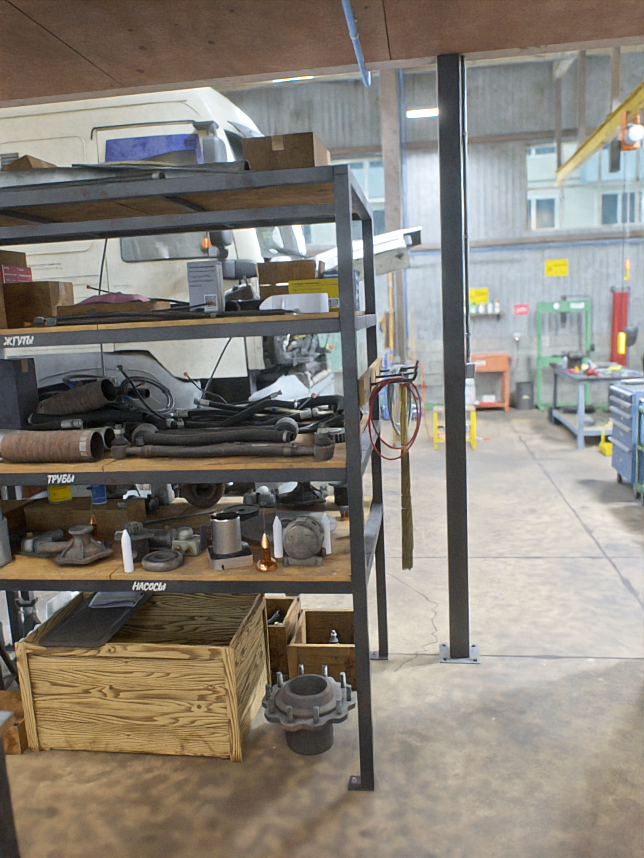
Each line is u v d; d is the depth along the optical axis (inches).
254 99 463.00
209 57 116.23
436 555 196.69
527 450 330.01
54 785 106.10
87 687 111.64
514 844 89.97
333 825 94.99
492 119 444.68
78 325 95.57
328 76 445.28
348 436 92.91
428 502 250.56
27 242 136.38
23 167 120.27
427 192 457.42
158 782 105.65
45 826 97.42
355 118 455.88
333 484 131.69
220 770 107.77
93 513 120.89
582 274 452.62
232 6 97.50
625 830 91.32
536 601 163.07
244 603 127.63
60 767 110.38
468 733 114.00
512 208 451.75
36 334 96.65
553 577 176.73
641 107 269.52
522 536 208.98
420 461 318.01
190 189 90.31
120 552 111.00
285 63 120.84
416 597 168.81
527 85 438.26
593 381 320.70
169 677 109.24
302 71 125.28
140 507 124.81
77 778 107.50
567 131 437.29
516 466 298.84
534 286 458.00
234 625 128.66
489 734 113.44
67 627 115.47
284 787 103.16
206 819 97.31
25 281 126.58
